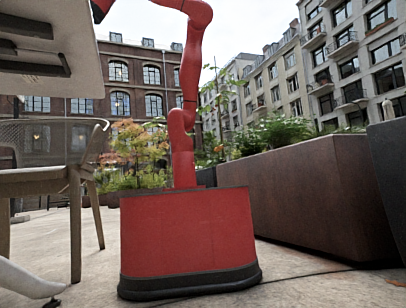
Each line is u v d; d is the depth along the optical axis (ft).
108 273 3.471
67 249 5.546
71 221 3.443
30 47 2.375
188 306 2.273
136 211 2.619
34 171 3.449
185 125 3.433
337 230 3.081
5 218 4.564
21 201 46.706
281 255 3.574
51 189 3.787
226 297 2.381
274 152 4.070
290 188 3.762
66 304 2.676
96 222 4.931
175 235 2.556
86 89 3.291
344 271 2.887
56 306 2.674
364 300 2.276
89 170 4.250
